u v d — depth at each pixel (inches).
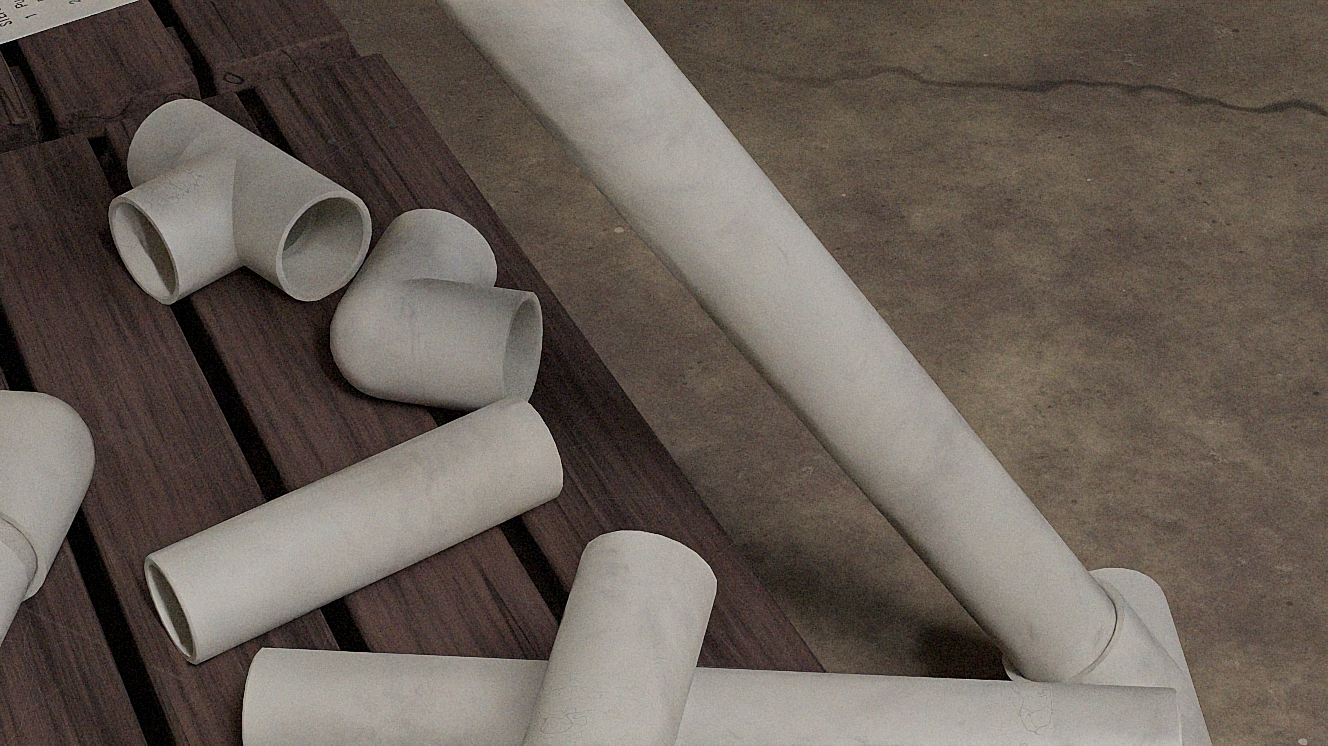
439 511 34.23
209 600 32.69
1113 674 33.83
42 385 38.72
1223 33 52.87
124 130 44.71
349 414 37.83
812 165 49.34
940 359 44.13
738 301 29.59
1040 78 51.67
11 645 34.01
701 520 35.56
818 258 29.92
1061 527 40.42
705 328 45.13
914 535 32.29
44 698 33.16
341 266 40.62
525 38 27.16
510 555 35.12
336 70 46.11
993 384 43.49
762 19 54.08
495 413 35.12
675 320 45.36
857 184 48.73
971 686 30.47
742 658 33.28
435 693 30.76
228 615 32.85
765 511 41.02
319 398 38.18
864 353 30.45
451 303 36.79
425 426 37.52
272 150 40.55
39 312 40.29
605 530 35.46
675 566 28.15
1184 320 44.77
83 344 39.54
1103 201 47.93
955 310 45.28
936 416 31.38
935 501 31.74
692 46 53.26
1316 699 37.09
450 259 38.05
